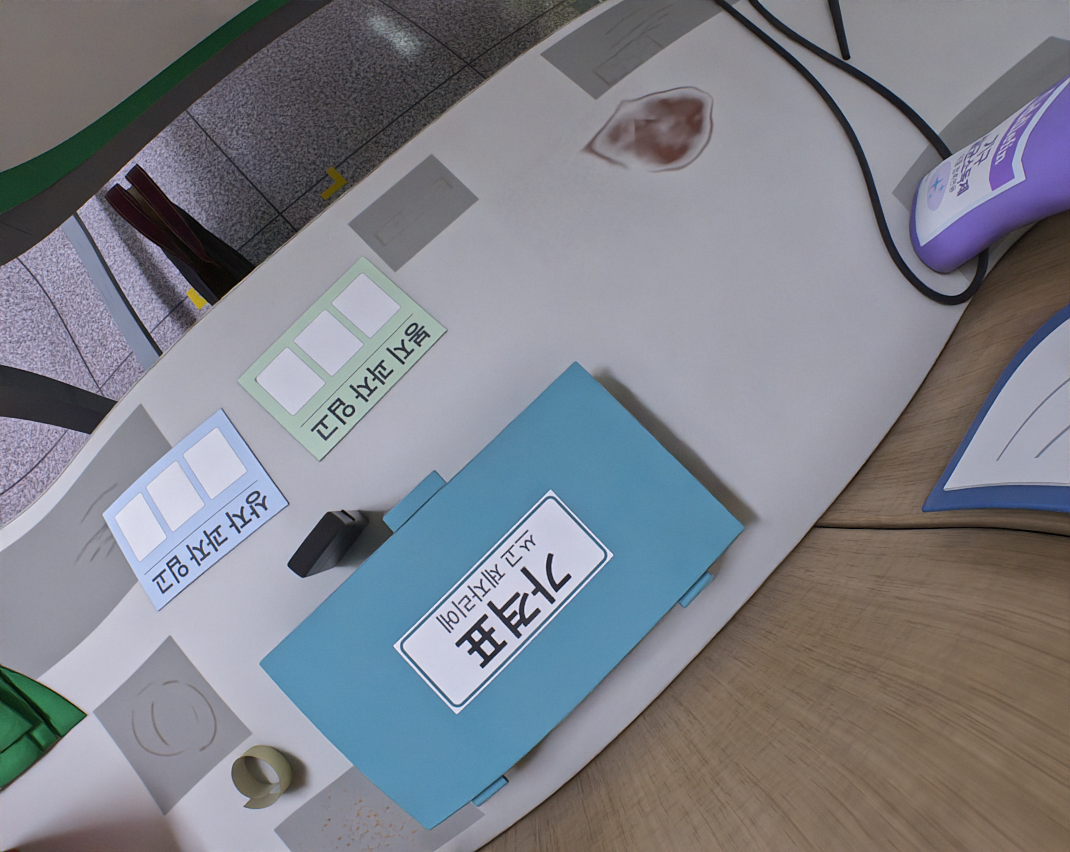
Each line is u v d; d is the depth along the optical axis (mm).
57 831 322
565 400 330
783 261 395
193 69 393
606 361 380
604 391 331
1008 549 185
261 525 357
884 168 413
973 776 144
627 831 235
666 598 310
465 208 399
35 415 541
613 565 313
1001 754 144
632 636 306
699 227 399
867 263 397
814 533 356
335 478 364
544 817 311
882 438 374
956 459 230
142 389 373
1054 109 294
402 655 302
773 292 391
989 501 184
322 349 378
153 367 376
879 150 417
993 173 307
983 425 224
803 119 419
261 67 1408
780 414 375
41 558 349
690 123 414
